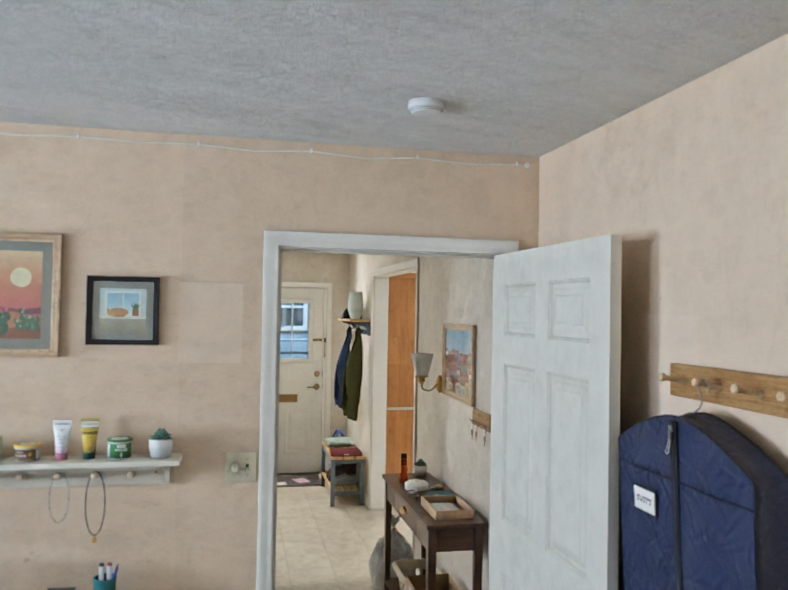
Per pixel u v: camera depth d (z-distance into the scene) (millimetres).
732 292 1830
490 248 2972
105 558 2649
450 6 1549
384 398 6639
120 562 2660
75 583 2626
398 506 4114
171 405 2707
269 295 2779
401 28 1675
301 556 5338
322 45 1792
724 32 1665
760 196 1739
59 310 2610
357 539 5757
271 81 2083
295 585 4776
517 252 2749
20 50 1865
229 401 2752
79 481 2620
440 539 3472
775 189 1691
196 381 2728
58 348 2608
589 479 2193
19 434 2597
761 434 1718
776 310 1679
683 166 2044
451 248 2937
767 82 1724
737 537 1593
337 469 7156
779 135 1682
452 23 1641
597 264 2177
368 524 6165
